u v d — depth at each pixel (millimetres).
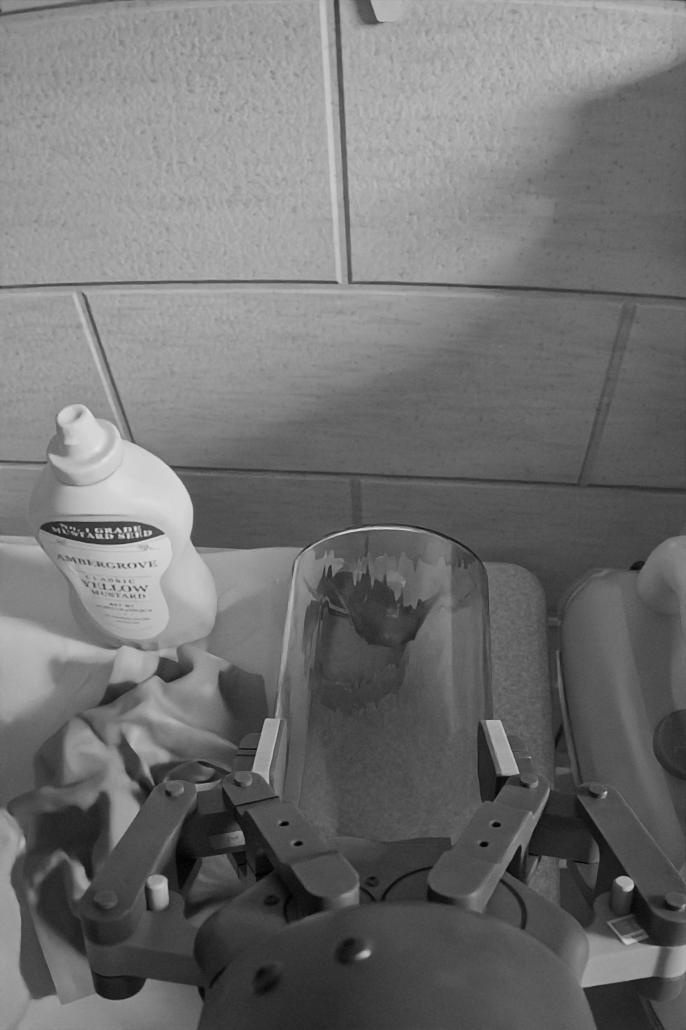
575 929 149
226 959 142
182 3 391
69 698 493
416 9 385
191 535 790
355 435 654
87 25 403
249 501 738
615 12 372
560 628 510
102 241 524
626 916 159
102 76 428
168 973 152
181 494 435
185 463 703
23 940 394
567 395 595
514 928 123
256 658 508
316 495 721
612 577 470
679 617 447
